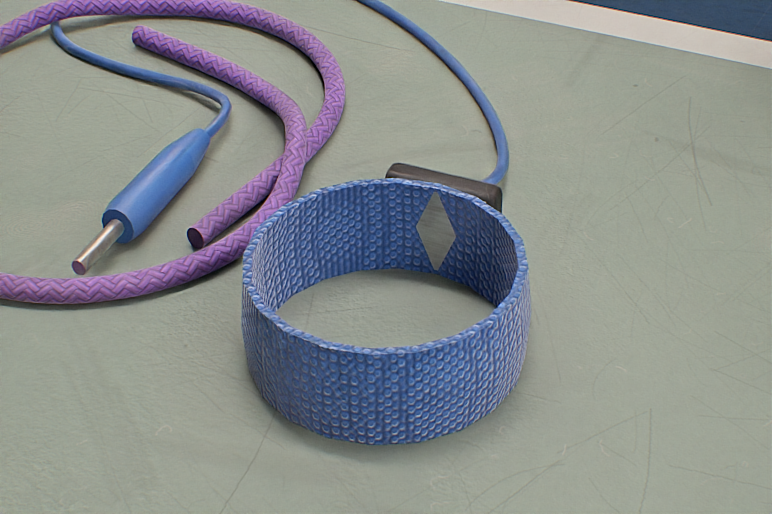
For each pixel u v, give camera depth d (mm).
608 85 494
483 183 415
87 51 508
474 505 364
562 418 385
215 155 469
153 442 381
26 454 378
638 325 409
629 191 452
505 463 374
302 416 382
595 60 505
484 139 473
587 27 524
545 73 499
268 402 390
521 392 392
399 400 372
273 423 385
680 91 491
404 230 423
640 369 397
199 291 423
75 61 510
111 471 374
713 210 445
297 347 373
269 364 382
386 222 423
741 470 370
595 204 448
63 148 473
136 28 513
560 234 438
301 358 374
